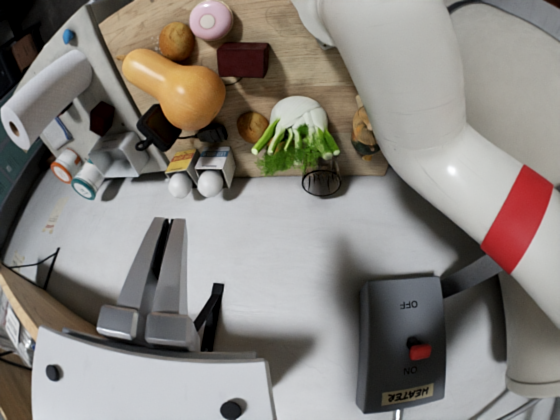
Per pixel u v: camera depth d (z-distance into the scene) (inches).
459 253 14.68
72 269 19.47
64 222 25.11
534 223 2.48
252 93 15.01
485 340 9.76
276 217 19.80
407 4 2.11
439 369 8.23
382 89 3.96
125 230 21.70
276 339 13.82
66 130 18.13
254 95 15.14
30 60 21.87
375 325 10.94
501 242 3.25
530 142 5.06
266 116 16.68
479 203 3.89
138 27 9.85
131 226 21.90
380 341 10.32
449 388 8.70
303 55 12.17
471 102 9.36
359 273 15.71
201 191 18.22
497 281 12.11
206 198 22.43
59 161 19.37
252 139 17.38
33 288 13.27
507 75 5.65
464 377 8.73
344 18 3.09
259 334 14.17
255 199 21.35
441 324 9.87
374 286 12.34
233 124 17.57
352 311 14.15
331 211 19.32
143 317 2.70
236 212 20.78
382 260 15.95
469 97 9.44
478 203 3.91
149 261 3.30
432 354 8.96
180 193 18.79
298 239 18.22
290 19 10.12
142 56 10.33
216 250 18.70
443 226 16.46
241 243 18.77
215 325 14.70
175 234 3.93
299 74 13.40
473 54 7.92
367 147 15.82
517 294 5.96
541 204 2.40
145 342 2.51
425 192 5.39
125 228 21.88
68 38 8.46
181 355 2.42
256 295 15.95
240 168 22.05
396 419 7.68
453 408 7.46
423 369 8.58
